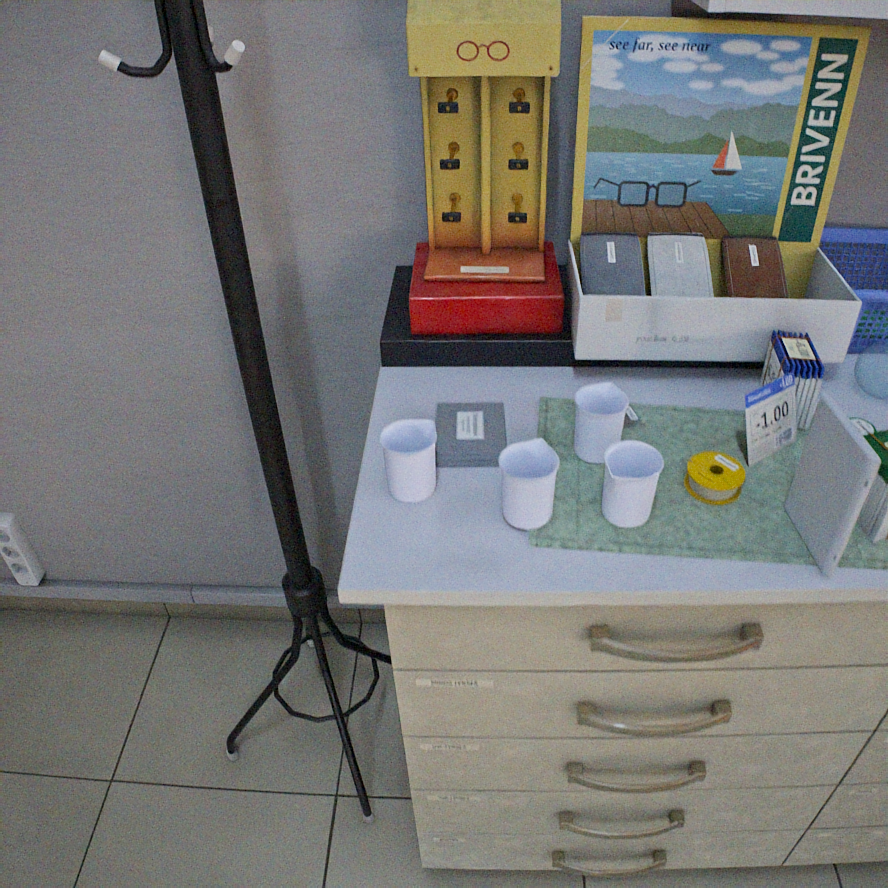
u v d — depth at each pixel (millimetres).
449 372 993
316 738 1512
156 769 1458
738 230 972
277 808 1396
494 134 941
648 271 1018
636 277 960
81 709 1563
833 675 830
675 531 758
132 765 1464
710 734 913
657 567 729
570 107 1016
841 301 868
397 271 1132
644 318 896
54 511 1559
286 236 1155
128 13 948
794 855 1156
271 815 1385
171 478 1485
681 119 885
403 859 1318
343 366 1305
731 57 835
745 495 795
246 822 1374
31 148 1067
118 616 1759
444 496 814
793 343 867
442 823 1094
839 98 856
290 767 1463
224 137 792
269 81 1005
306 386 1334
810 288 1008
